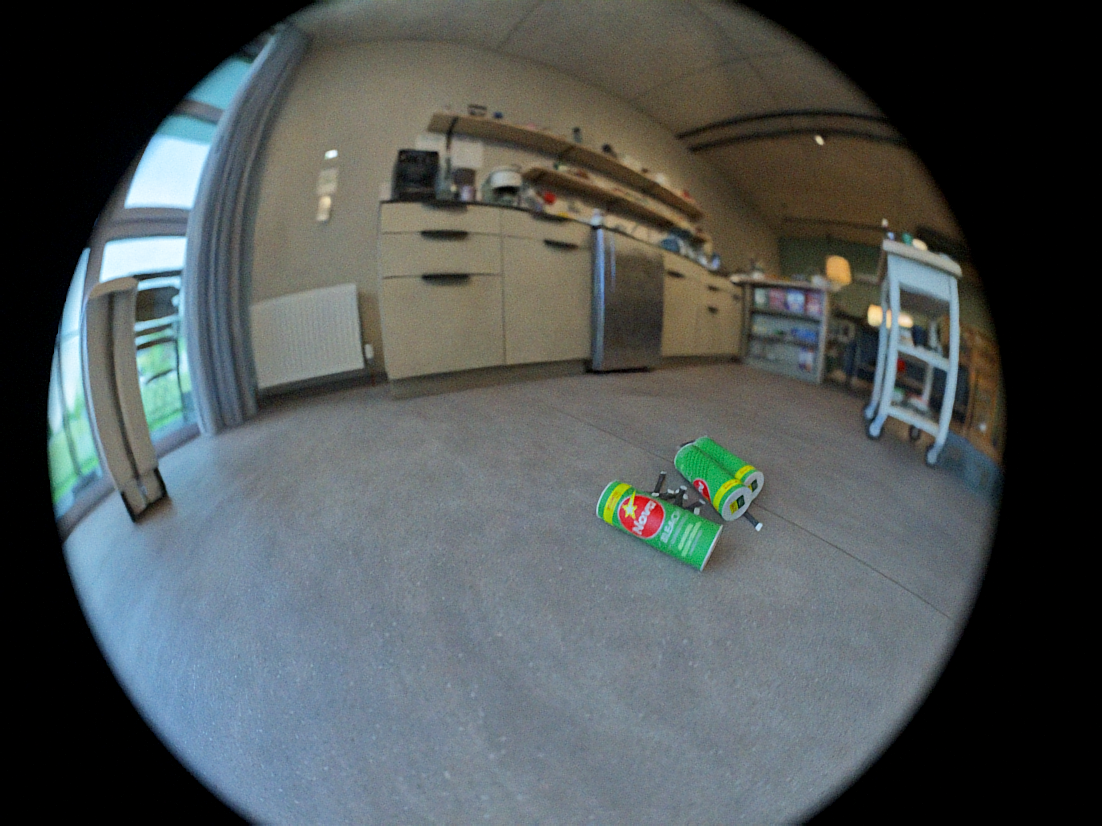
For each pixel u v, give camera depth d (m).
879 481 0.385
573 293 1.415
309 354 1.268
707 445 0.546
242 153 0.448
